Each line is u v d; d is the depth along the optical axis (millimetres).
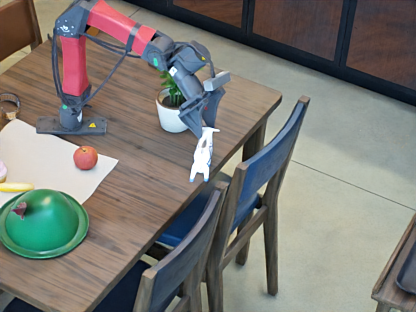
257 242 3565
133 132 2838
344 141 4032
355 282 3438
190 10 4498
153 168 2722
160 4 4573
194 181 2688
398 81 4120
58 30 2573
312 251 3543
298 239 3587
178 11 4637
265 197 3101
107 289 2391
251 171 2618
